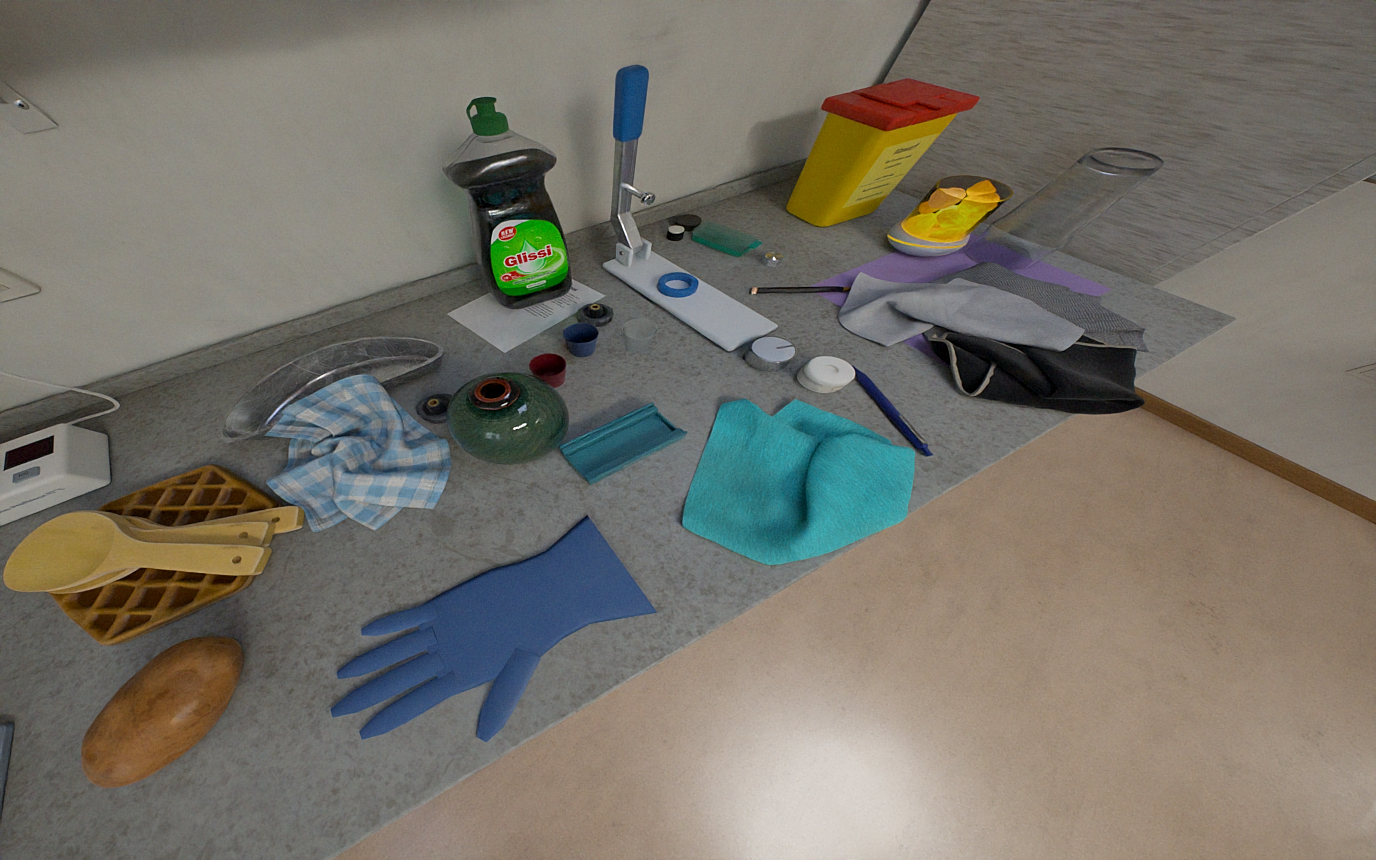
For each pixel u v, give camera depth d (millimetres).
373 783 274
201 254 423
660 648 310
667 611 325
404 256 533
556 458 412
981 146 583
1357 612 971
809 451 385
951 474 379
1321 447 1087
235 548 332
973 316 465
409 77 373
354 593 346
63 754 292
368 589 348
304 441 429
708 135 585
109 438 460
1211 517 1117
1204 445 1241
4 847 265
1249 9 380
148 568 353
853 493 349
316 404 403
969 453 390
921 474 381
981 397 420
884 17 546
